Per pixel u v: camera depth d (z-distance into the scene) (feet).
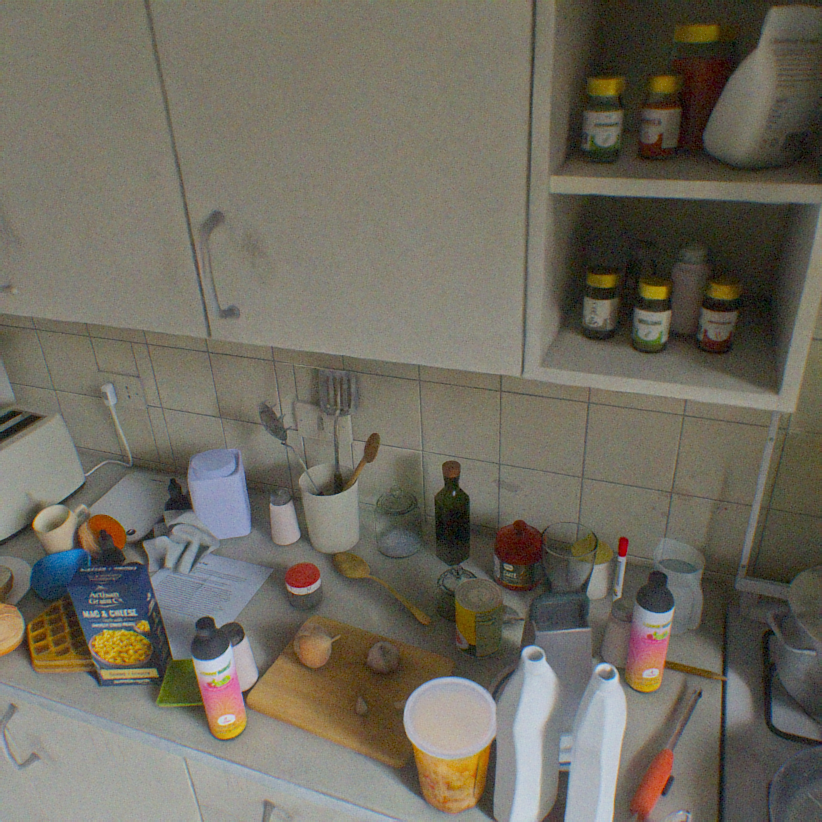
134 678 3.842
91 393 5.581
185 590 4.490
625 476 4.274
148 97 2.993
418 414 4.592
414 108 2.632
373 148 2.755
